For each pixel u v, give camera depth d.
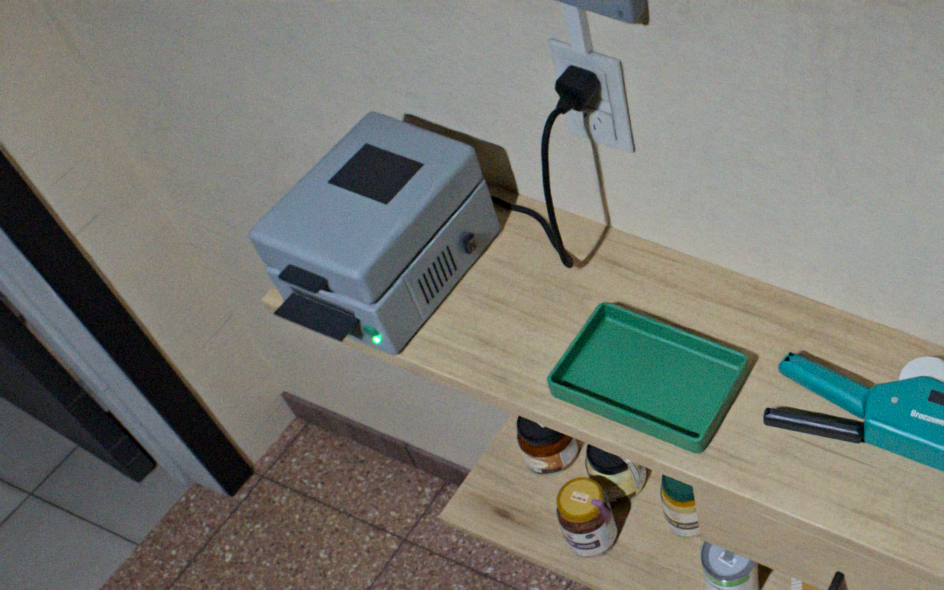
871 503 1.057
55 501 2.037
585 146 1.161
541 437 1.537
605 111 1.094
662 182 1.155
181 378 1.855
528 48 1.080
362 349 1.160
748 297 1.200
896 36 0.889
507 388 1.118
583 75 1.046
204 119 1.443
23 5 1.399
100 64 1.444
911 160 0.986
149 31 1.335
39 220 1.504
